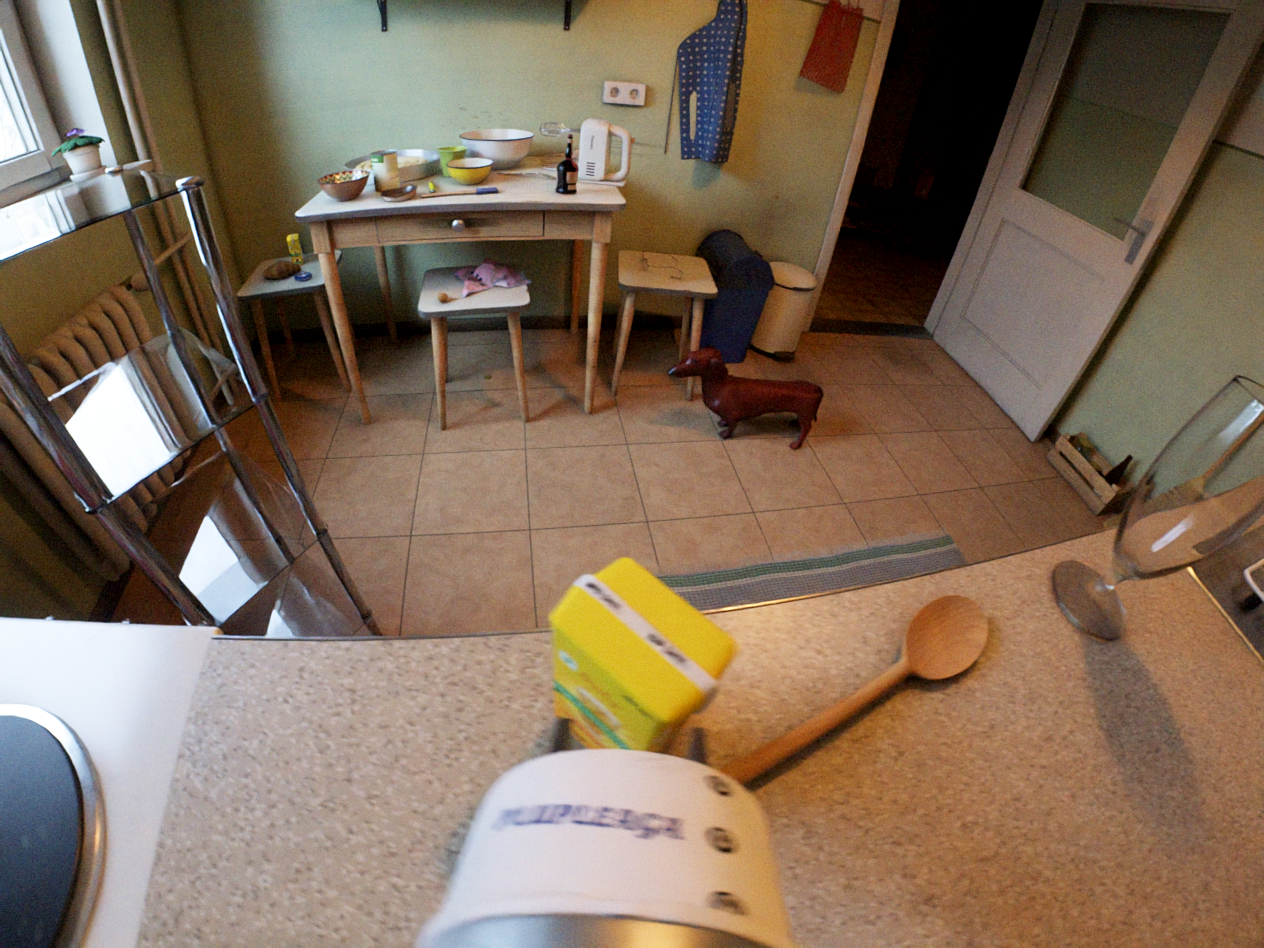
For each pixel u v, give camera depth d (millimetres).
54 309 836
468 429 1685
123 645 235
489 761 218
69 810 157
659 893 74
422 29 1337
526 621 1192
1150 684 256
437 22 1333
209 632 256
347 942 147
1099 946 146
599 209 1282
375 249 1758
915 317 2843
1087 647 281
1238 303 1134
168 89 1125
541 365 2005
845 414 1966
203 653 245
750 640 282
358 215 1160
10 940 109
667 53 1532
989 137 3469
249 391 615
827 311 2700
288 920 148
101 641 233
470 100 1538
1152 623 296
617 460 1642
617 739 187
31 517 771
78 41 749
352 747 212
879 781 221
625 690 155
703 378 1619
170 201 1188
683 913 61
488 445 1636
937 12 2828
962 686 262
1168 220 1243
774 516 1523
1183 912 149
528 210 1284
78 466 416
